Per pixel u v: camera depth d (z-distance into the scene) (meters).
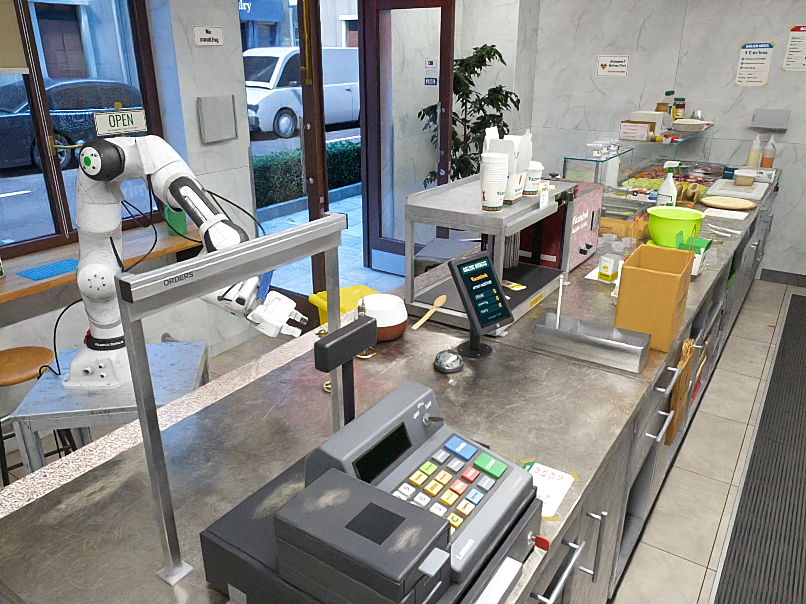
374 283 5.001
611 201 3.749
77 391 1.770
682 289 1.840
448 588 0.886
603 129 5.414
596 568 1.442
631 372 1.709
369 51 4.656
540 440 1.408
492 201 1.824
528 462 1.331
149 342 3.392
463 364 1.726
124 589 1.015
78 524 1.156
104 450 1.371
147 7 3.179
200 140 3.399
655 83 5.076
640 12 4.981
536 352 1.828
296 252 1.112
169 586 1.021
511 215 1.822
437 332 1.954
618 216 3.397
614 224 2.967
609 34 5.157
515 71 5.268
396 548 0.800
